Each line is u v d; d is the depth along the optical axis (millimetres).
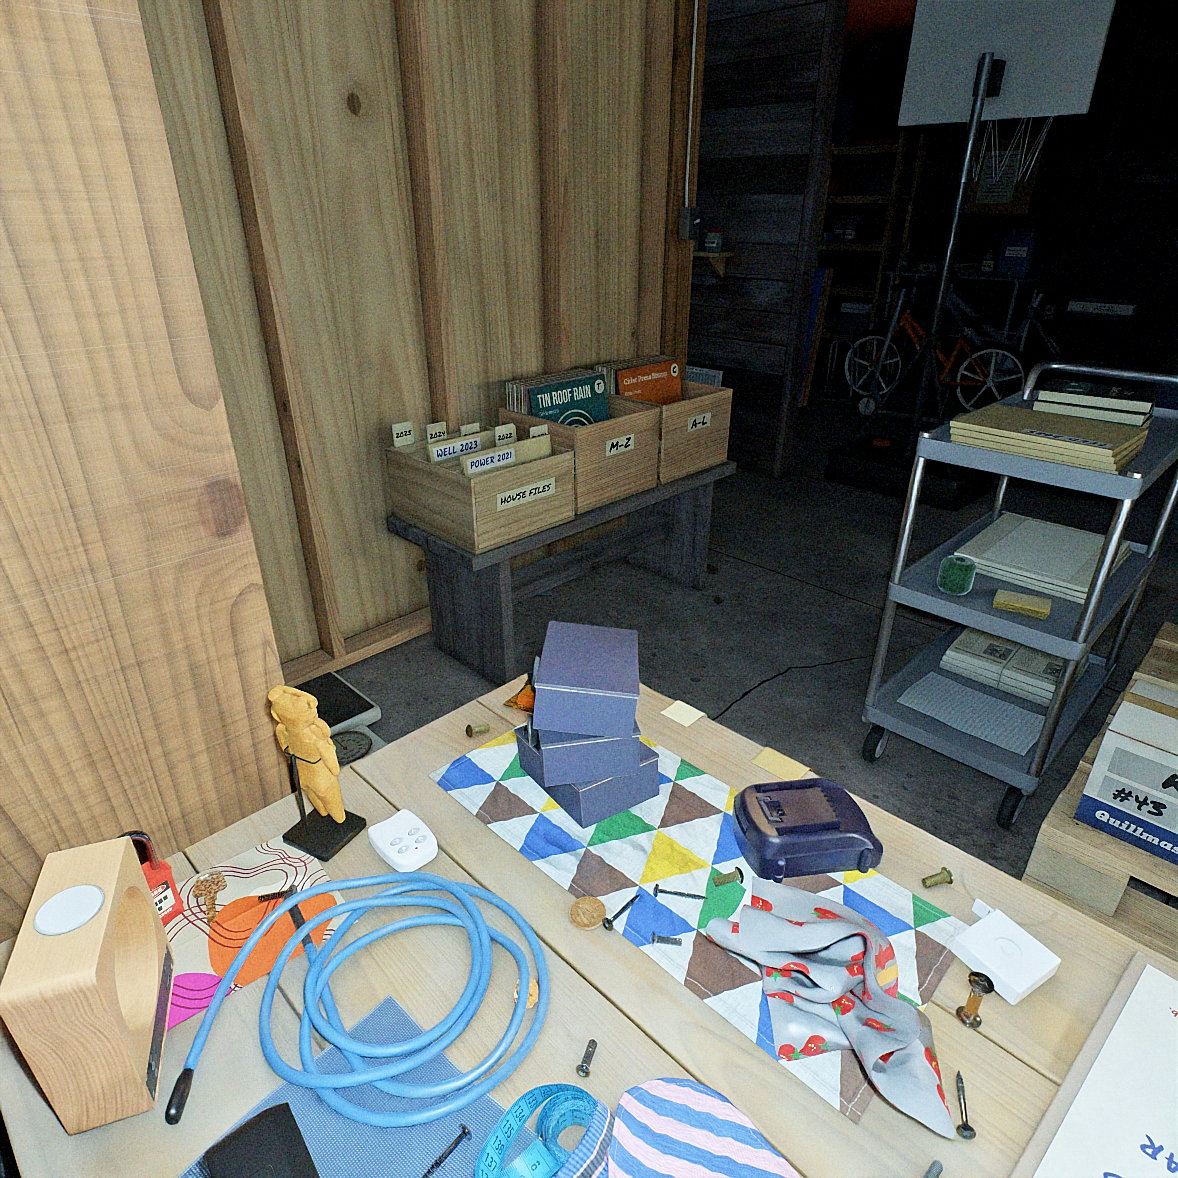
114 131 502
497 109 2165
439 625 2339
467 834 655
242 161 1694
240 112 1639
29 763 588
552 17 2119
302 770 620
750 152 3477
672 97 2502
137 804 661
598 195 2528
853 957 506
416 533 2057
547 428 2147
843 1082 468
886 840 650
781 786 651
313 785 617
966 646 2007
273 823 666
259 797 748
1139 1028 495
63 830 623
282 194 1832
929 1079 443
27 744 583
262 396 1952
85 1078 421
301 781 623
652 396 2552
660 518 2727
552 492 2042
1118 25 5836
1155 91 5808
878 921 574
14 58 457
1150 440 1598
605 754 621
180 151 1658
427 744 765
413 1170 425
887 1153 434
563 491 2072
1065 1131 440
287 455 2034
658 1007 513
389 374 2190
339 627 2240
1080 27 2860
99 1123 439
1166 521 1816
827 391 5698
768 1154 431
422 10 1843
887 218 6888
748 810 620
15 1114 452
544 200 2356
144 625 617
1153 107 5845
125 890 482
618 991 524
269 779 750
